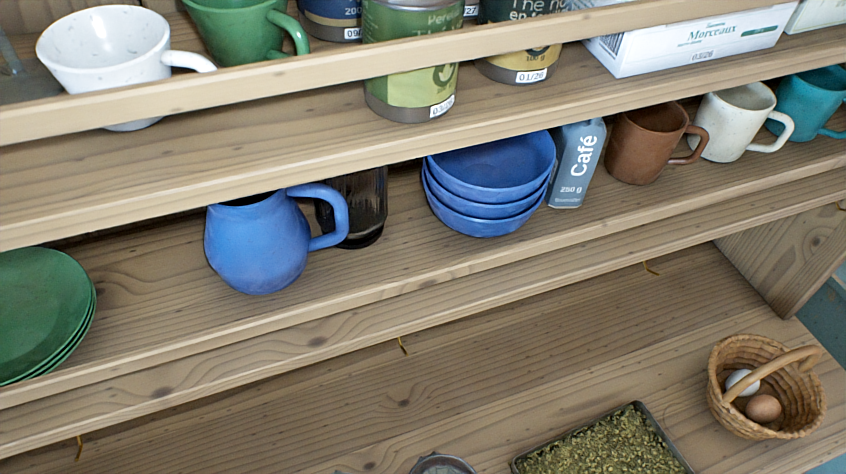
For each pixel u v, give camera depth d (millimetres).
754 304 1108
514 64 447
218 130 413
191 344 495
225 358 567
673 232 701
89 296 563
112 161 388
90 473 855
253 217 539
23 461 862
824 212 953
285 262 585
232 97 340
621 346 1036
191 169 386
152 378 550
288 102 437
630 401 939
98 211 363
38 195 365
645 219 623
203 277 627
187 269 633
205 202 389
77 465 862
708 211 727
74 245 647
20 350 541
